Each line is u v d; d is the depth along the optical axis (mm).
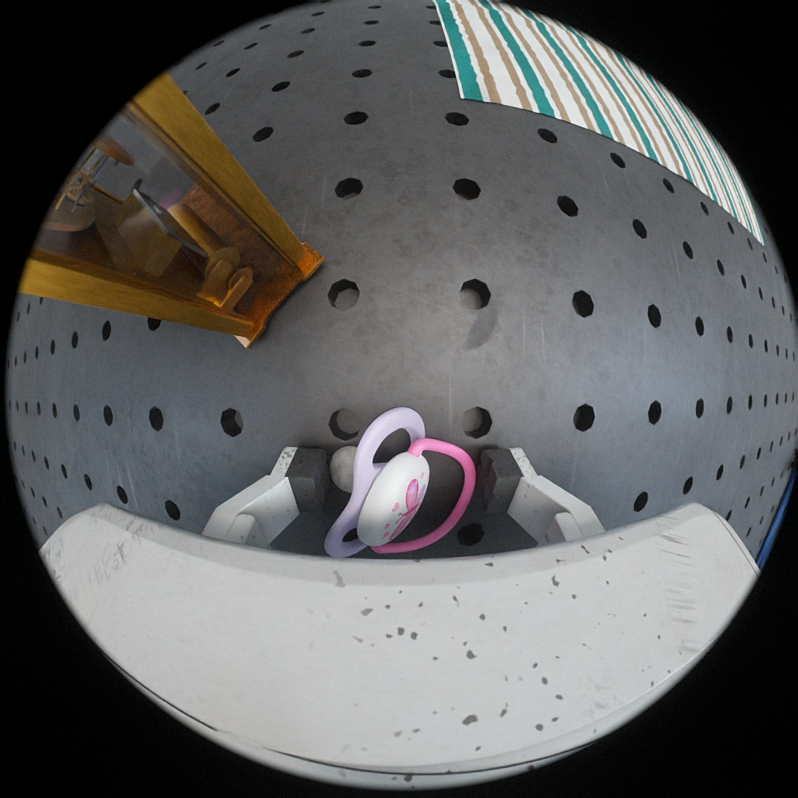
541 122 93
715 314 101
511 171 95
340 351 100
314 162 94
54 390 98
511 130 93
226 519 58
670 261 98
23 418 98
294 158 94
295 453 87
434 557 106
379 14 81
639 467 105
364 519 73
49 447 101
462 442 103
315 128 92
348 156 94
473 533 114
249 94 88
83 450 101
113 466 102
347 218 97
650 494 107
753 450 109
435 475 104
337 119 92
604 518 107
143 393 100
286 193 95
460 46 86
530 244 98
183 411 101
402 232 97
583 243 98
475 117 93
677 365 102
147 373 99
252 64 85
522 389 102
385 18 82
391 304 99
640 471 106
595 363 102
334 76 89
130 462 102
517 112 92
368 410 102
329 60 87
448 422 102
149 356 99
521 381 102
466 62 88
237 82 86
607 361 102
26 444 100
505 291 99
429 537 97
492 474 84
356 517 76
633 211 97
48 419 99
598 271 99
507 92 90
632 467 105
